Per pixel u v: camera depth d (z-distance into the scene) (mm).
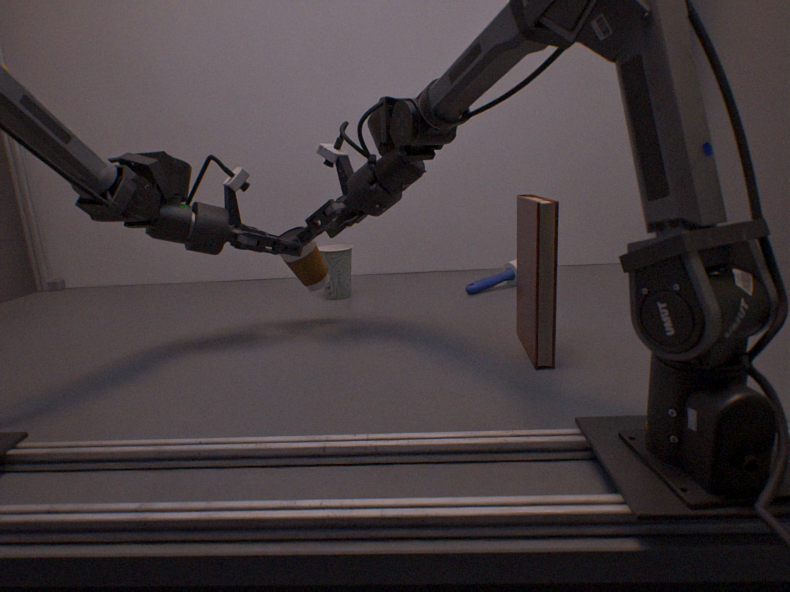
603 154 1214
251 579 364
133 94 1234
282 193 1273
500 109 1201
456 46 1173
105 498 431
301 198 1274
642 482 370
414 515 359
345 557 356
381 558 355
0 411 615
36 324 1008
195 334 882
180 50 1204
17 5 1198
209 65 1209
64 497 436
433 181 1248
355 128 1227
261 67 1204
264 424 545
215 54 1202
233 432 532
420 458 455
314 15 1172
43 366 765
